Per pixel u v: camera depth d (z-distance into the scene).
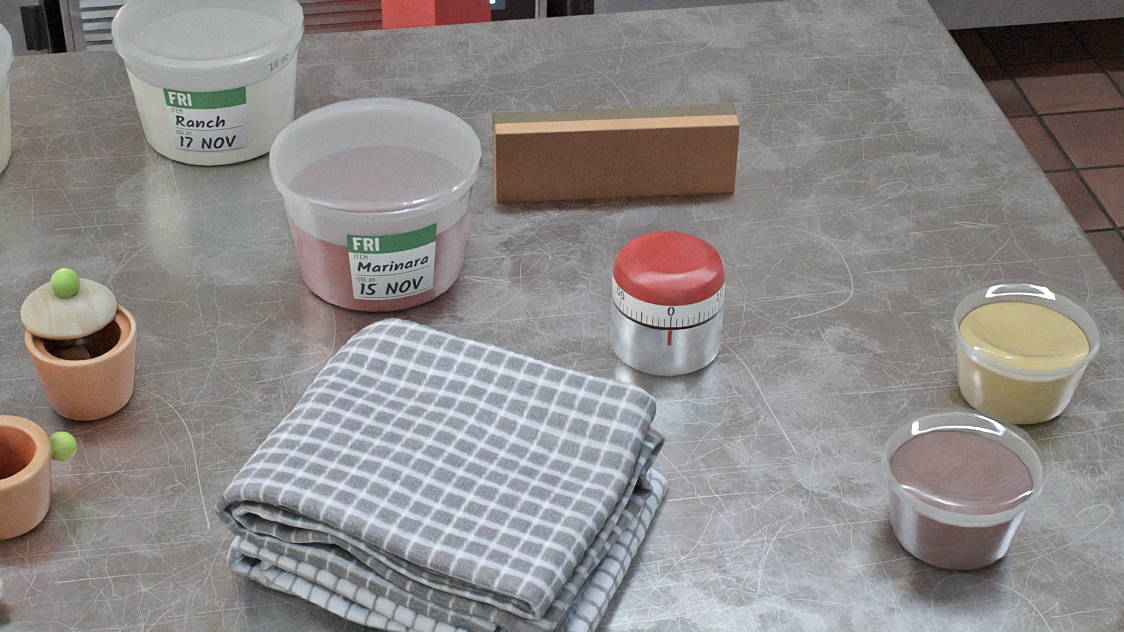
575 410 0.935
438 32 1.374
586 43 1.364
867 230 1.184
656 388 1.060
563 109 1.293
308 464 0.904
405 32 1.373
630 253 1.056
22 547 0.955
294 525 0.892
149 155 1.241
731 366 1.077
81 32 2.752
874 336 1.100
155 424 1.030
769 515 0.981
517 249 1.163
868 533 0.971
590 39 1.369
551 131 1.175
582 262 1.153
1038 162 2.928
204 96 1.190
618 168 1.195
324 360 1.076
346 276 1.093
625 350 1.068
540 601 0.853
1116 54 3.196
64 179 1.217
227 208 1.194
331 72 1.327
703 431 1.032
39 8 2.738
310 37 1.366
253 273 1.140
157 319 1.103
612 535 0.916
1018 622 0.924
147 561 0.948
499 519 0.886
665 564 0.952
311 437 0.920
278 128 1.239
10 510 0.942
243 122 1.212
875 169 1.239
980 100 1.310
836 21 1.395
